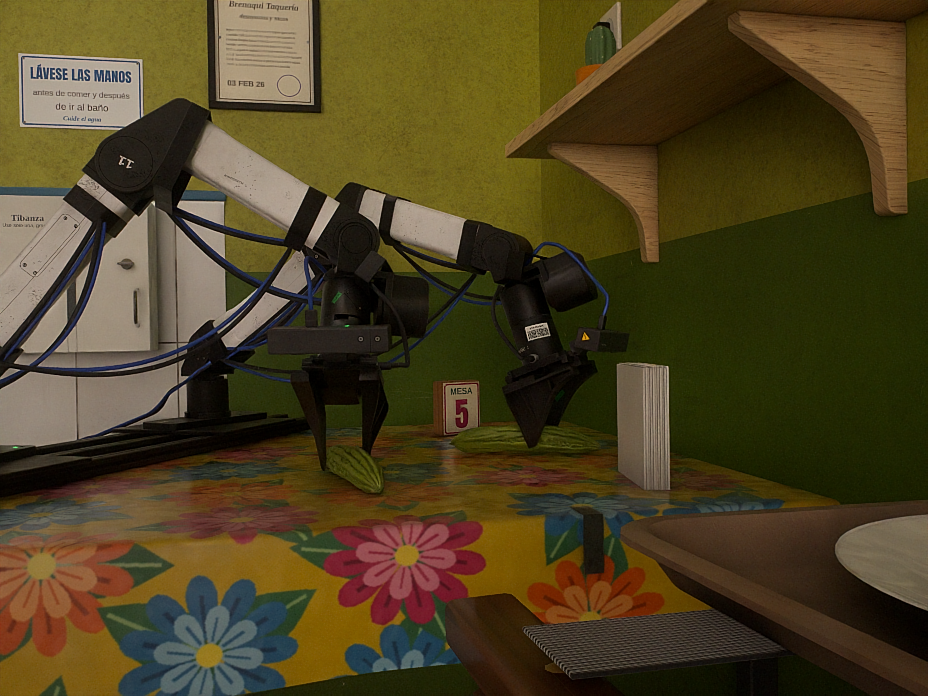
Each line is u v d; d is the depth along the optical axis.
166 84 1.823
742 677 0.842
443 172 1.950
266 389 1.869
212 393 1.310
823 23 0.826
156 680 0.666
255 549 0.688
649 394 0.859
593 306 1.683
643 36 0.921
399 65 1.928
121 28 1.803
